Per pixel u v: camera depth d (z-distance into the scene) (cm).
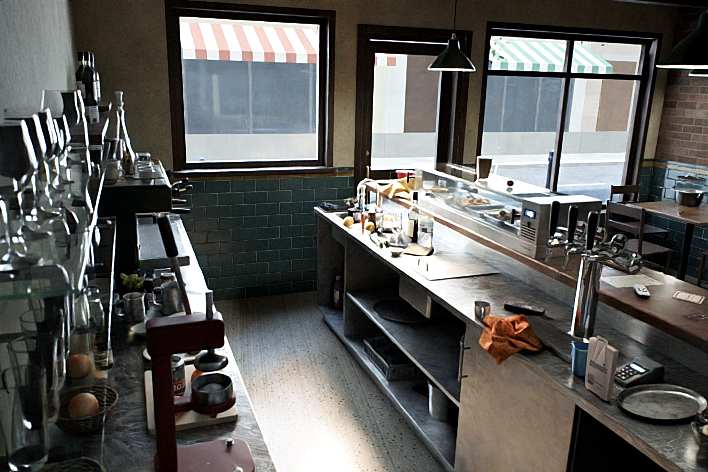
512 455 218.2
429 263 306.4
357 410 334.2
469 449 247.5
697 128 571.1
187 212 291.1
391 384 338.9
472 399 242.5
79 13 403.1
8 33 164.7
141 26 418.5
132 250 267.0
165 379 130.4
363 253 388.4
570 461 190.0
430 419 304.9
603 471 196.8
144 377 181.5
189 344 129.0
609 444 194.4
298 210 495.5
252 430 158.7
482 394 234.9
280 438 306.4
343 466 285.6
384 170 526.8
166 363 129.5
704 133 564.5
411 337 324.6
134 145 437.0
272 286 504.7
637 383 186.8
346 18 468.5
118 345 206.1
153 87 431.5
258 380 364.3
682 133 587.0
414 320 347.2
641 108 606.8
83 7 403.0
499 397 223.7
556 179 593.5
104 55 414.9
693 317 197.4
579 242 215.8
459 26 504.4
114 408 160.1
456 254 323.7
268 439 305.3
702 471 146.8
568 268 246.9
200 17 438.4
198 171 454.2
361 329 402.8
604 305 235.7
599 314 238.6
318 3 457.8
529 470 209.0
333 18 464.7
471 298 260.0
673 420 168.9
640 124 609.4
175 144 446.9
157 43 424.9
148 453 147.9
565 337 221.2
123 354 199.6
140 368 190.4
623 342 219.5
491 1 509.0
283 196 487.7
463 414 250.2
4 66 155.9
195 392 133.5
